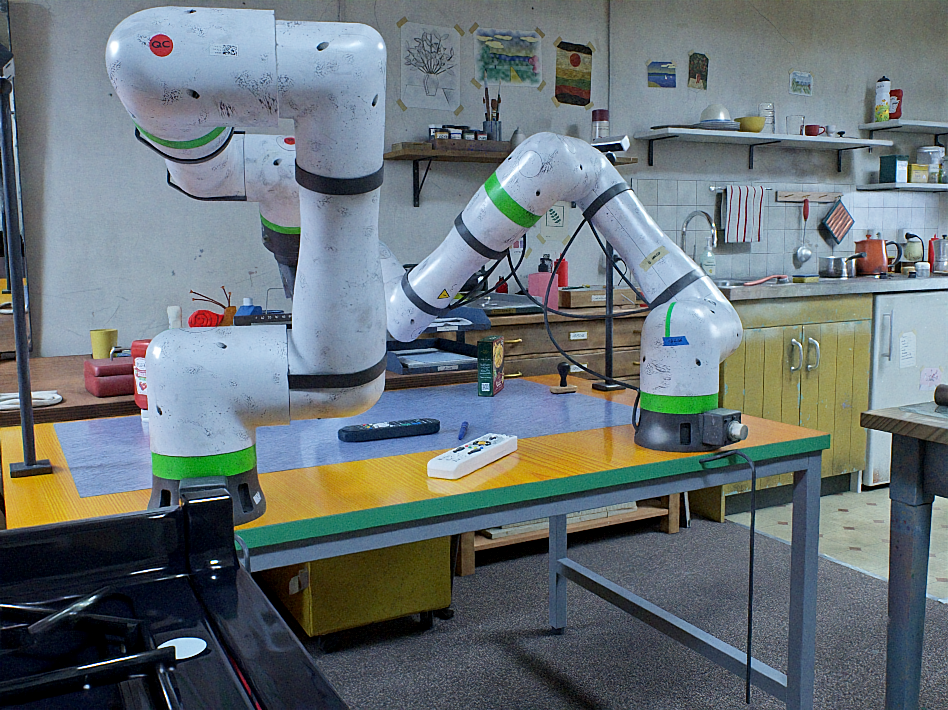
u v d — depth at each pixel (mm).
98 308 2861
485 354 2077
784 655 2338
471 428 1740
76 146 2784
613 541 3234
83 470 1452
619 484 1435
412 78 3273
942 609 2613
